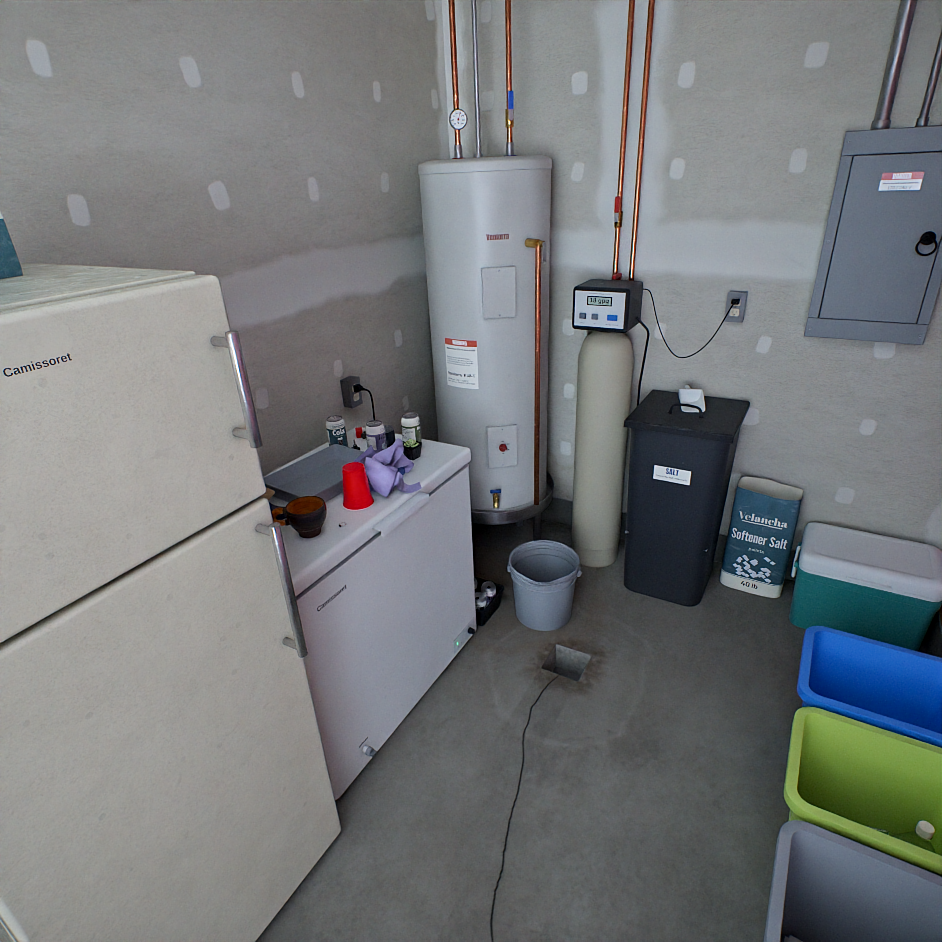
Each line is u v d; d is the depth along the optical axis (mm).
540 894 1609
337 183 2183
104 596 983
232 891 1387
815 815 1398
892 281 2042
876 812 1662
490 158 2121
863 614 2310
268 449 2144
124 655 1033
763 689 2196
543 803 1839
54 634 924
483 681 2289
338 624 1674
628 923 1538
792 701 2142
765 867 1645
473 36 2264
